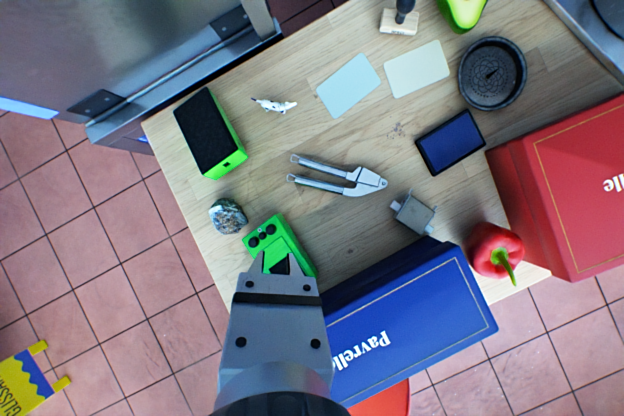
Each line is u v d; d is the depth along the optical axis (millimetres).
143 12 363
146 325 1470
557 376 1371
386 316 382
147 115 523
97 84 440
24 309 1502
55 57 360
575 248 378
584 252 377
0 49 317
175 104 506
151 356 1479
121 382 1496
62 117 469
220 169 466
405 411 822
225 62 497
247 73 496
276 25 489
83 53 375
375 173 494
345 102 489
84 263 1469
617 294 1334
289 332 171
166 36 419
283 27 1346
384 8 461
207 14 419
